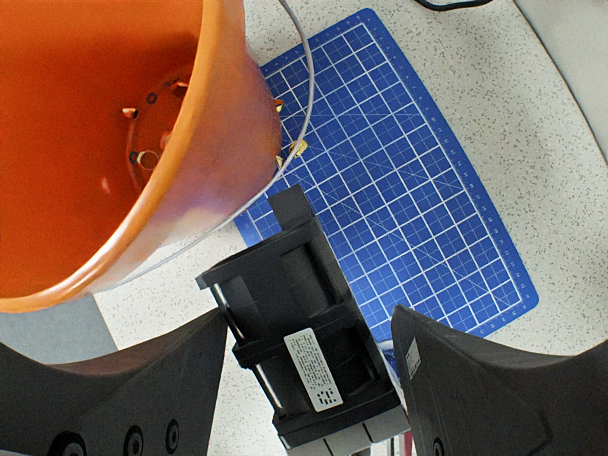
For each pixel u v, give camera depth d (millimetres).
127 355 79
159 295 461
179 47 409
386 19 416
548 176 387
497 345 81
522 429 52
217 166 229
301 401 122
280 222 146
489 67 397
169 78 453
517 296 390
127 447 61
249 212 439
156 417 75
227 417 448
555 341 384
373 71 416
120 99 427
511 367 60
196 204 236
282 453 436
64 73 342
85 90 376
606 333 373
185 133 156
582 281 380
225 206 312
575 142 381
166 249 459
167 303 459
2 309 175
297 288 119
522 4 394
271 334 120
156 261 461
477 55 399
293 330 120
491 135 398
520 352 73
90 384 54
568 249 383
